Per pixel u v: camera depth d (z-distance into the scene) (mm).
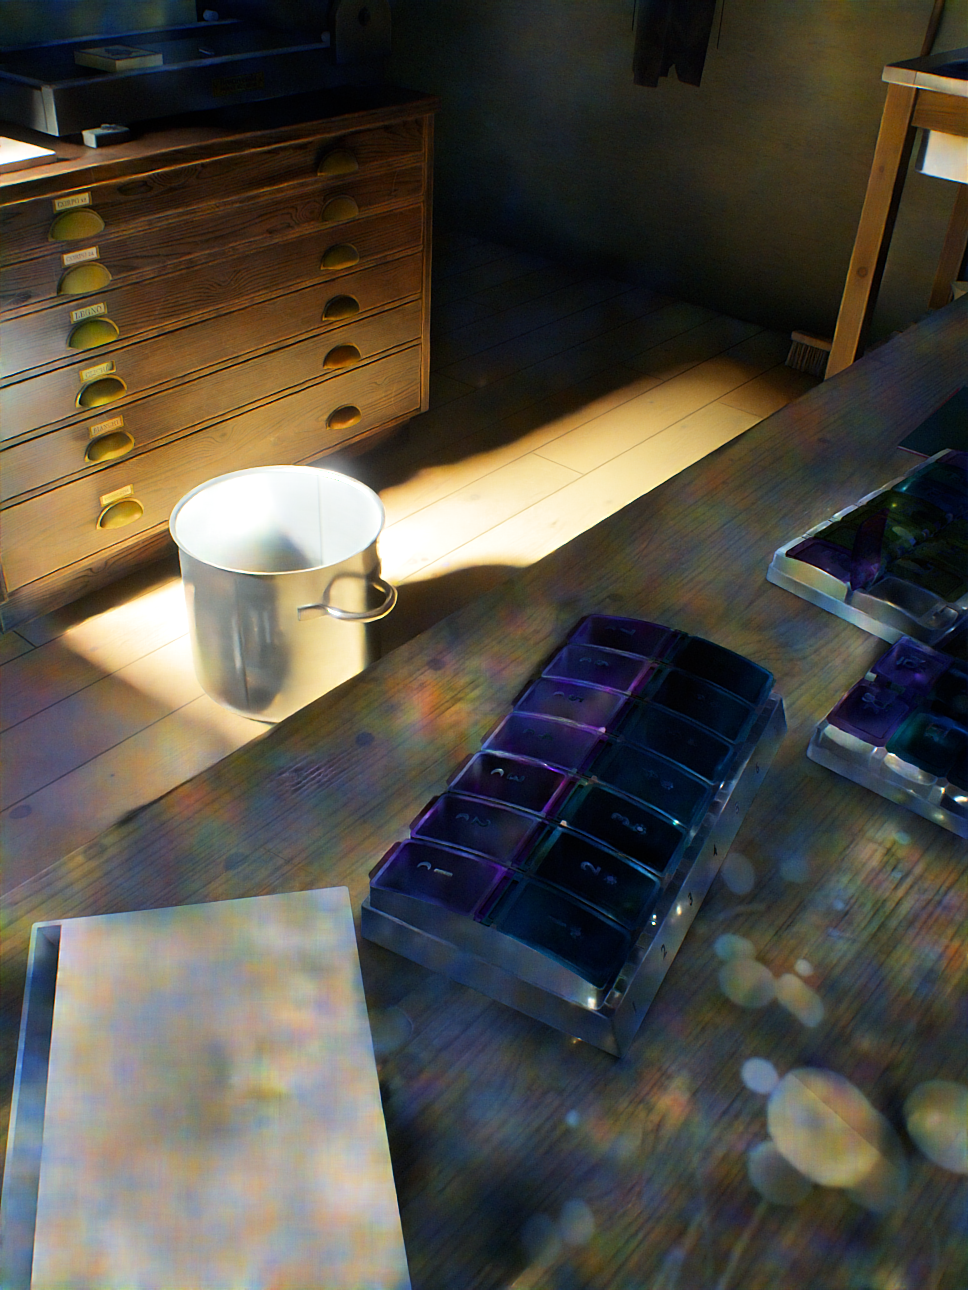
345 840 510
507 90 3707
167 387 2084
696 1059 427
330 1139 354
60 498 2002
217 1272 319
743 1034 437
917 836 526
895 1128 407
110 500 2088
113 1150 347
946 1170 394
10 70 1995
